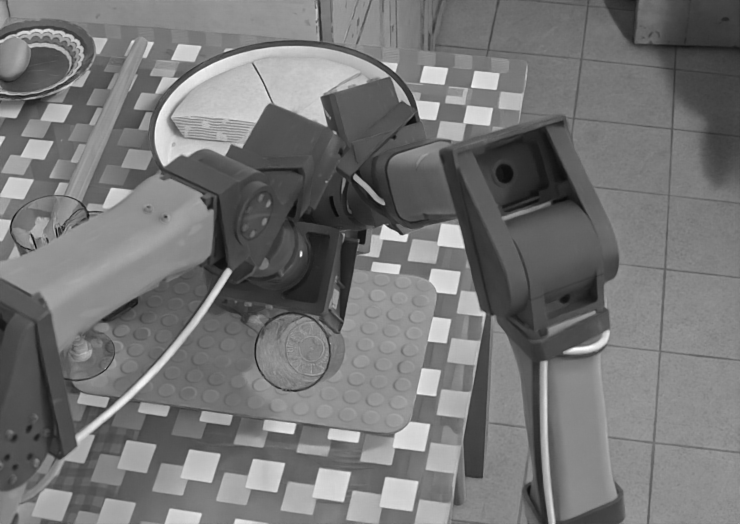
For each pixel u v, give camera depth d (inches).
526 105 116.19
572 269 38.50
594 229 38.70
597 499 41.89
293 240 45.09
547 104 116.23
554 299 39.03
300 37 74.72
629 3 126.16
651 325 98.93
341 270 49.65
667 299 100.63
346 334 58.18
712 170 110.18
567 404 40.31
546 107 115.96
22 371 34.22
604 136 113.27
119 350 57.82
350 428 54.76
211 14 74.71
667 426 92.62
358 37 82.92
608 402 94.19
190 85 68.14
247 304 47.79
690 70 119.15
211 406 55.67
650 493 88.89
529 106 116.09
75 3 75.76
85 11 76.02
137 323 58.85
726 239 104.75
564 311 39.11
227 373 56.85
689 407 93.68
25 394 34.67
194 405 55.72
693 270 102.58
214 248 40.86
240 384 56.43
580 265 38.56
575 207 39.07
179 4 74.62
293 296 47.80
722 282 101.66
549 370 39.63
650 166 110.64
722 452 90.96
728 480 89.37
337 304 50.13
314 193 44.28
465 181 38.64
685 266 102.89
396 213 46.68
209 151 41.79
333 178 52.09
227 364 57.18
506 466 90.74
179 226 38.99
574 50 121.33
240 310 50.78
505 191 40.43
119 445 59.39
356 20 80.30
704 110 115.37
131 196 39.54
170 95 67.07
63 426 36.03
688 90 117.25
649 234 105.31
